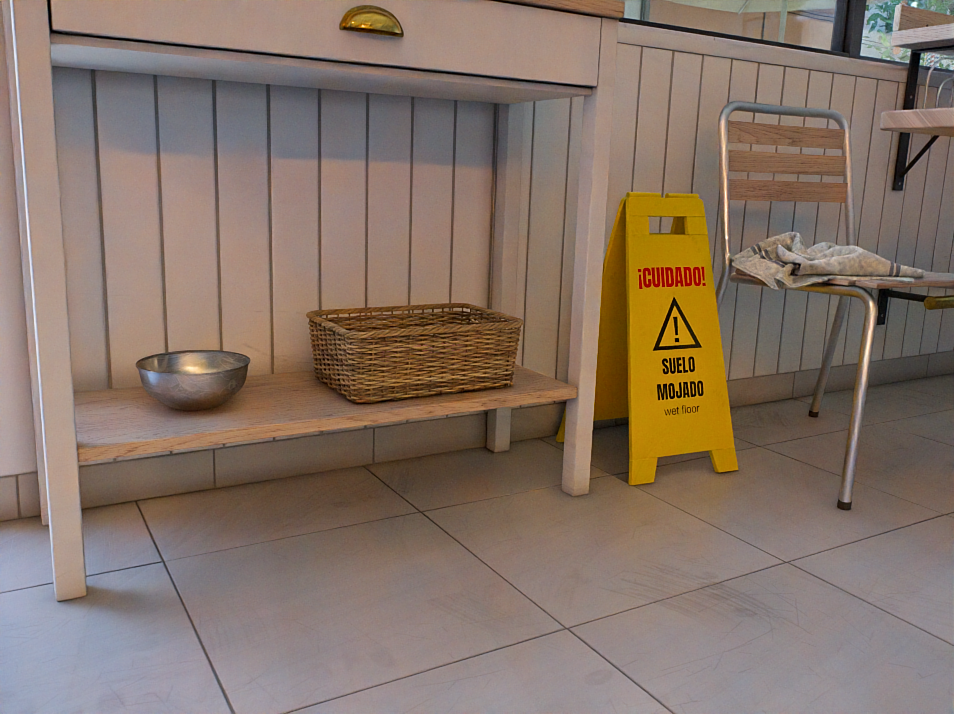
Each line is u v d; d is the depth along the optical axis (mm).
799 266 1723
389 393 1440
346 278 1669
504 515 1535
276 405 1401
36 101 1050
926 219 2612
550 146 1854
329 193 1618
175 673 1024
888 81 2396
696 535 1477
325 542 1399
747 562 1378
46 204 1078
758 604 1240
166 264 1491
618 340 1906
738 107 1903
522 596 1241
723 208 1887
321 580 1269
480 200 1791
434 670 1048
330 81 1408
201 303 1535
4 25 1263
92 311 1444
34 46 1038
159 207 1468
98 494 1507
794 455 1932
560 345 1975
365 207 1663
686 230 1792
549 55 1412
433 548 1390
